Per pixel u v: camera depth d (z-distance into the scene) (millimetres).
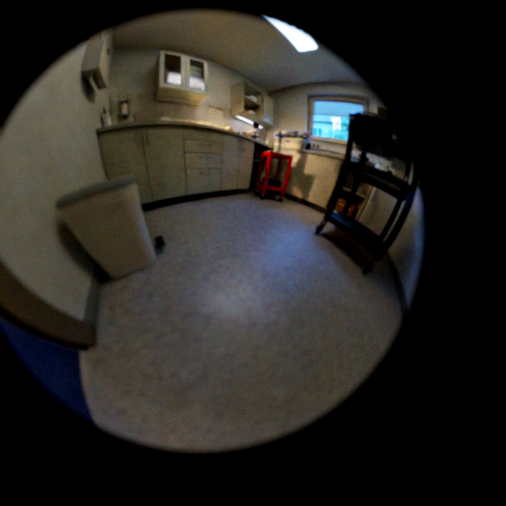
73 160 273
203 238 665
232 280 414
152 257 474
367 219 454
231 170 1274
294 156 1162
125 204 288
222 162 1158
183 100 850
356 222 468
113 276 390
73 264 242
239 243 614
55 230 187
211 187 1282
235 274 438
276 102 1123
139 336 226
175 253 558
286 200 1471
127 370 128
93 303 260
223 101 1083
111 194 247
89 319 200
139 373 130
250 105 1151
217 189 1338
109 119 504
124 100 590
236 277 425
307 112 802
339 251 453
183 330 259
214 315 300
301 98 689
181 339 235
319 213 1070
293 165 1242
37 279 85
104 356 139
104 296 320
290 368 111
